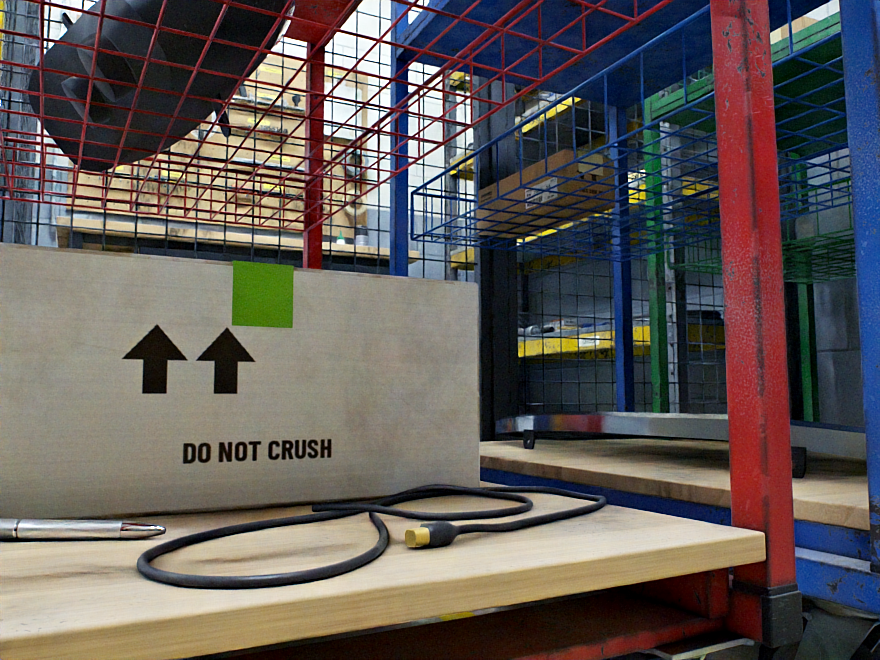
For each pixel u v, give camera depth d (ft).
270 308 1.862
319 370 1.912
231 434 1.789
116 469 1.658
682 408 6.167
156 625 0.910
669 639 1.468
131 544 1.365
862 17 1.737
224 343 1.799
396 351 2.024
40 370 1.600
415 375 2.046
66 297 1.637
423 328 2.071
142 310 1.713
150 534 1.407
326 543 1.378
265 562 1.217
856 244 1.734
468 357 2.135
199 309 1.777
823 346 6.391
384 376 2.000
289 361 1.875
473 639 1.394
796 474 2.441
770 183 1.566
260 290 1.853
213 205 10.523
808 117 5.409
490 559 1.237
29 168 9.321
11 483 1.555
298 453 1.866
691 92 5.110
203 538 1.391
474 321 2.155
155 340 1.722
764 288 1.527
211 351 1.782
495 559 1.237
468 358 2.134
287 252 9.266
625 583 1.282
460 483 2.087
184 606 0.957
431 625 1.482
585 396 9.328
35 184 9.546
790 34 2.040
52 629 0.859
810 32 4.287
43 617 0.904
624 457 3.340
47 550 1.307
